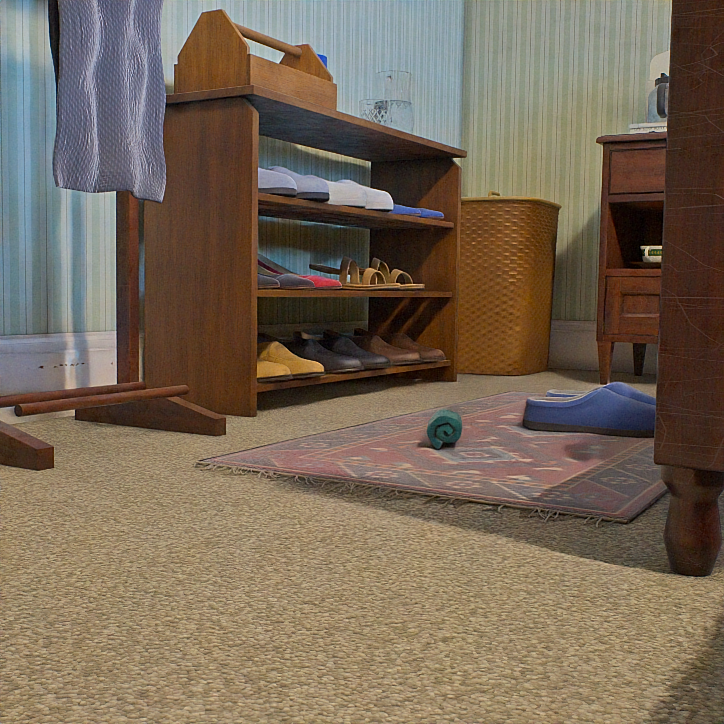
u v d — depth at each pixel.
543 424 1.724
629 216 2.815
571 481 1.272
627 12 3.045
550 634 0.721
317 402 2.156
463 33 3.333
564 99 3.165
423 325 2.725
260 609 0.767
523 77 3.232
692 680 0.639
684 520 0.870
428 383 2.632
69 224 1.871
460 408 2.038
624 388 1.815
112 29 1.454
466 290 2.914
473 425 1.790
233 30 1.912
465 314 2.921
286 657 0.668
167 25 2.075
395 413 1.987
